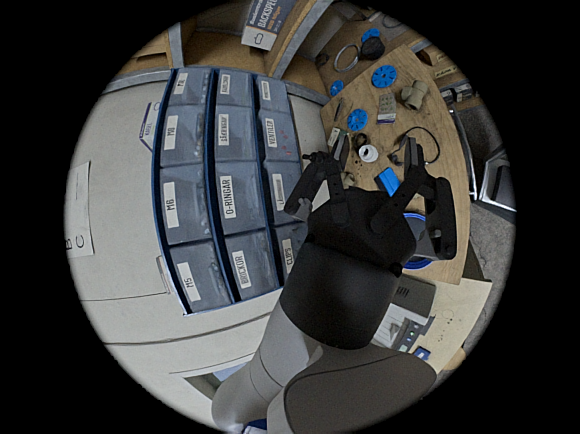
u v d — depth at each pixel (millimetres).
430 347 248
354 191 89
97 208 149
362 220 79
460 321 176
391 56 168
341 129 448
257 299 392
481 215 361
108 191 170
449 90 251
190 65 200
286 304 65
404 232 62
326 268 57
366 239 74
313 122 519
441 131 166
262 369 52
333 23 233
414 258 286
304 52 437
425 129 198
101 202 157
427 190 65
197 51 204
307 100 508
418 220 271
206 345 289
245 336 361
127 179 204
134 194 219
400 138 269
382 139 320
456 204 176
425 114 184
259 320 391
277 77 336
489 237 306
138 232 226
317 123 532
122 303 169
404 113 231
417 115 203
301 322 52
